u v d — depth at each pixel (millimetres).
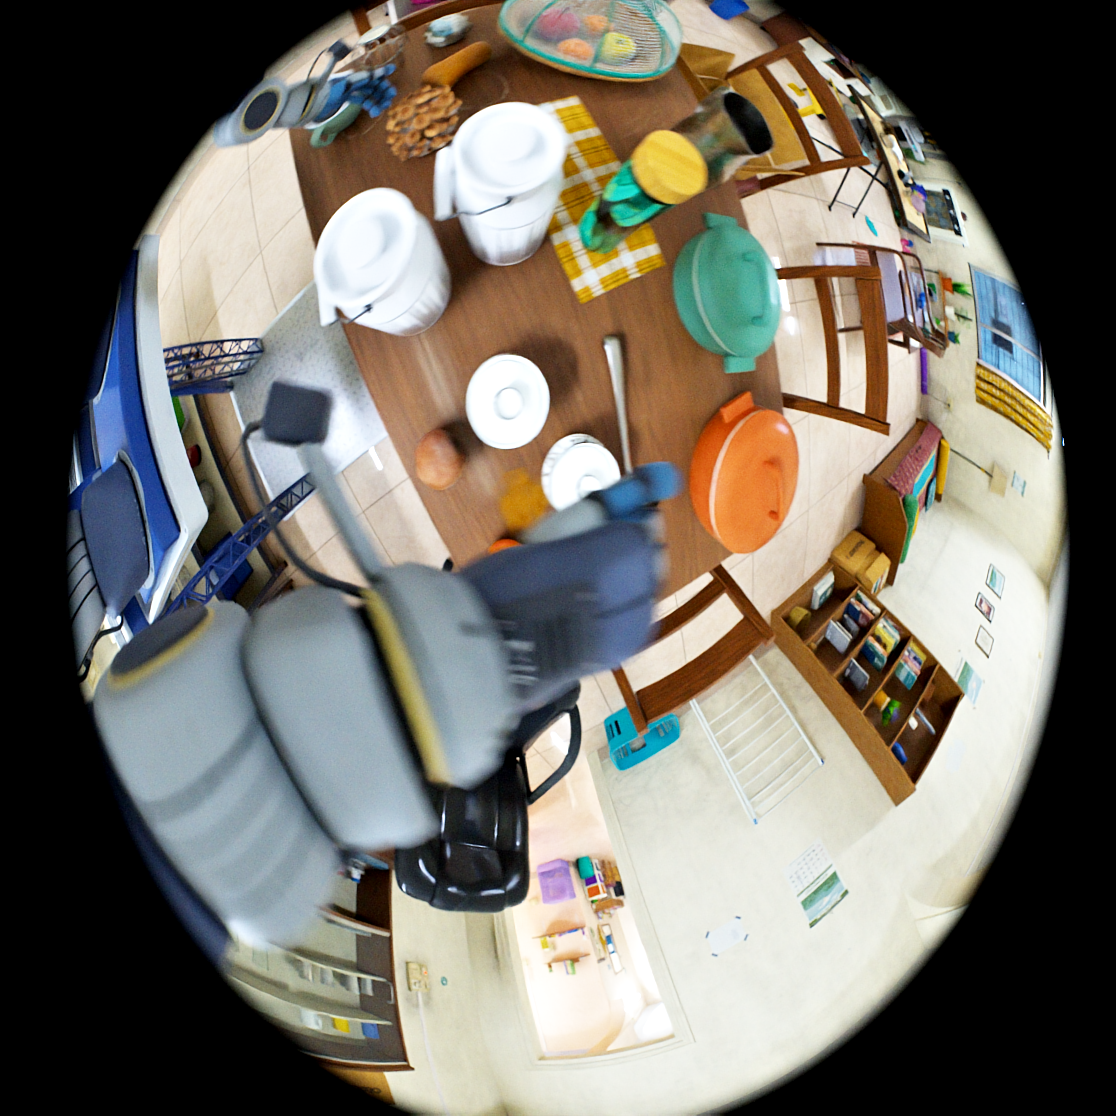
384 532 1204
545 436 481
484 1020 727
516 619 95
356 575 1240
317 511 1078
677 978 802
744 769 1640
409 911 1084
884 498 1674
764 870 1096
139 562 89
